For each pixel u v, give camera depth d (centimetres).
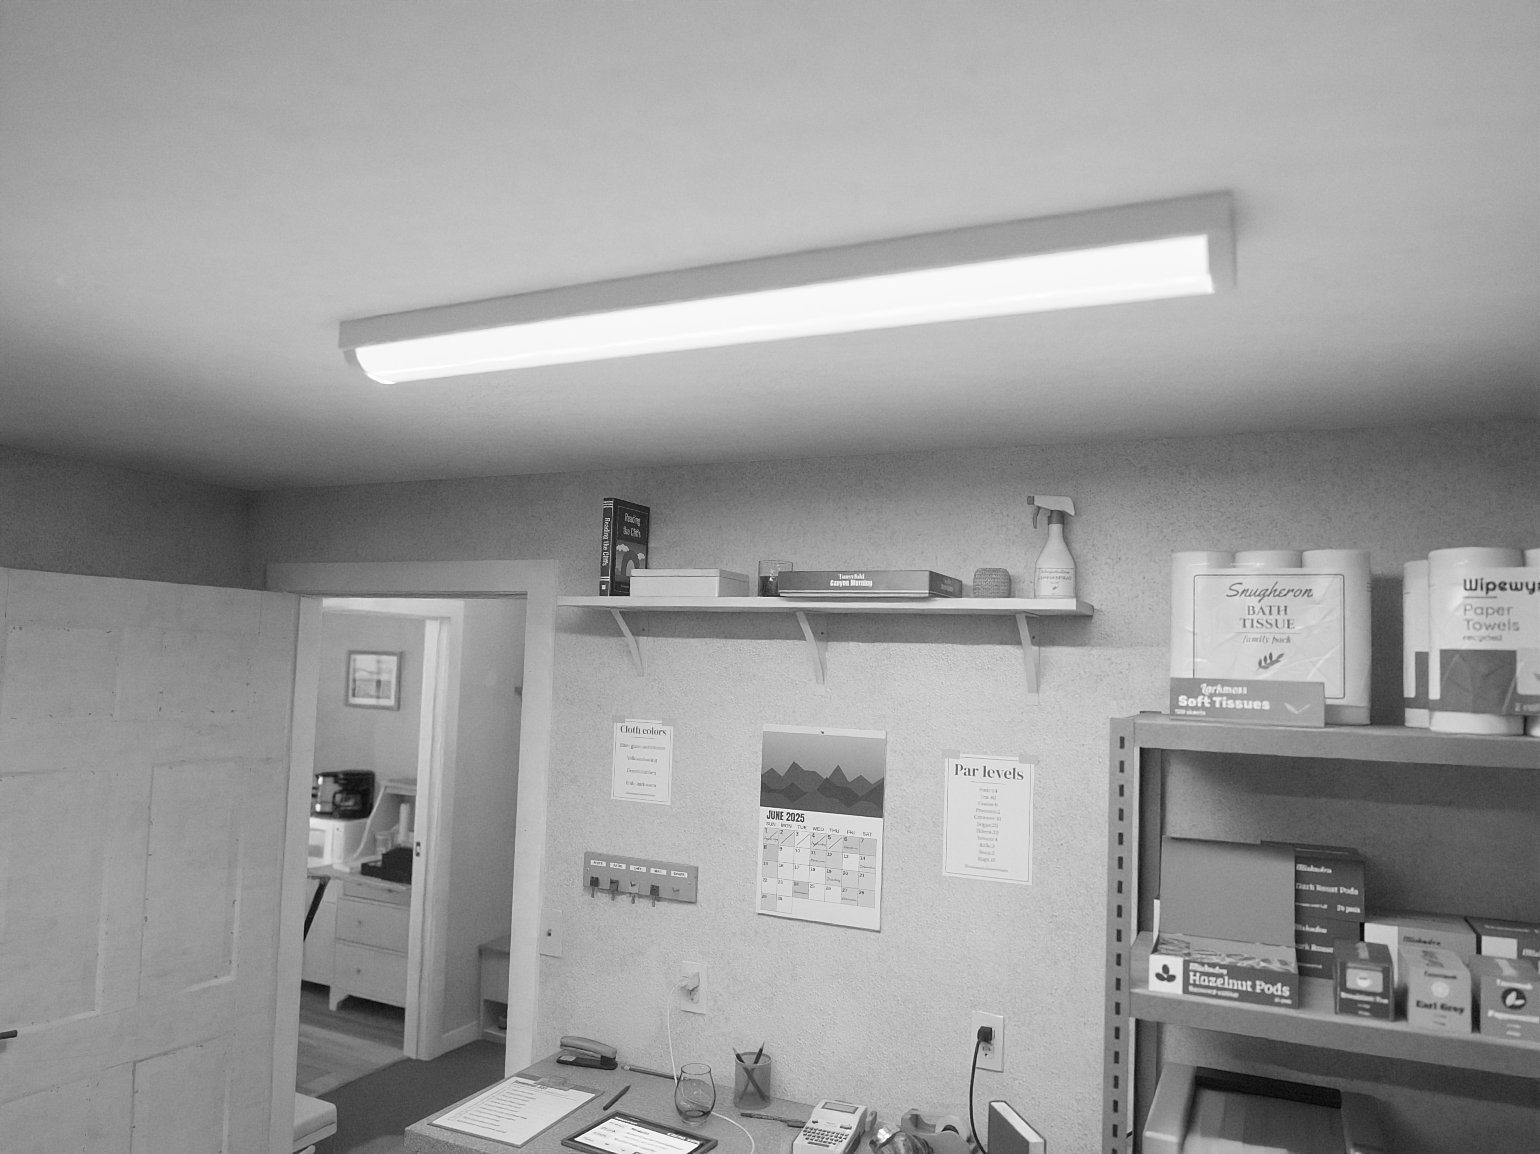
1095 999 212.0
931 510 235.2
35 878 251.3
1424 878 189.5
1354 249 117.8
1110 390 180.9
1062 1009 214.6
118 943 268.7
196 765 289.5
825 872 237.8
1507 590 155.0
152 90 92.2
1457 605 158.3
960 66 85.1
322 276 138.2
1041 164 101.2
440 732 495.0
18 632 249.0
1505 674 154.2
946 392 186.3
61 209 118.4
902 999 229.0
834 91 89.6
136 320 159.1
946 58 84.1
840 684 241.1
